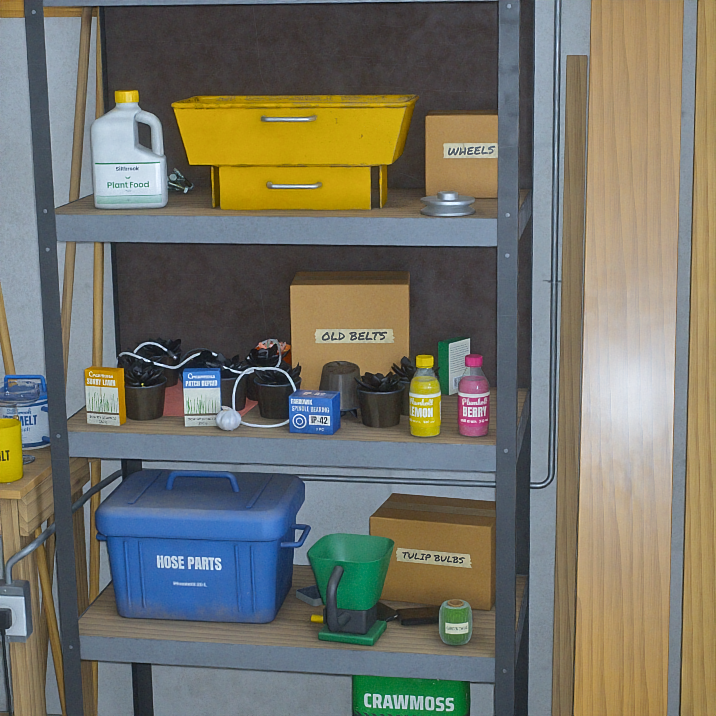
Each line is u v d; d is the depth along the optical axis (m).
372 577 3.224
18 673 3.362
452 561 3.442
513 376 3.064
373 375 3.212
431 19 3.401
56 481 3.270
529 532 3.610
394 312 3.371
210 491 3.457
